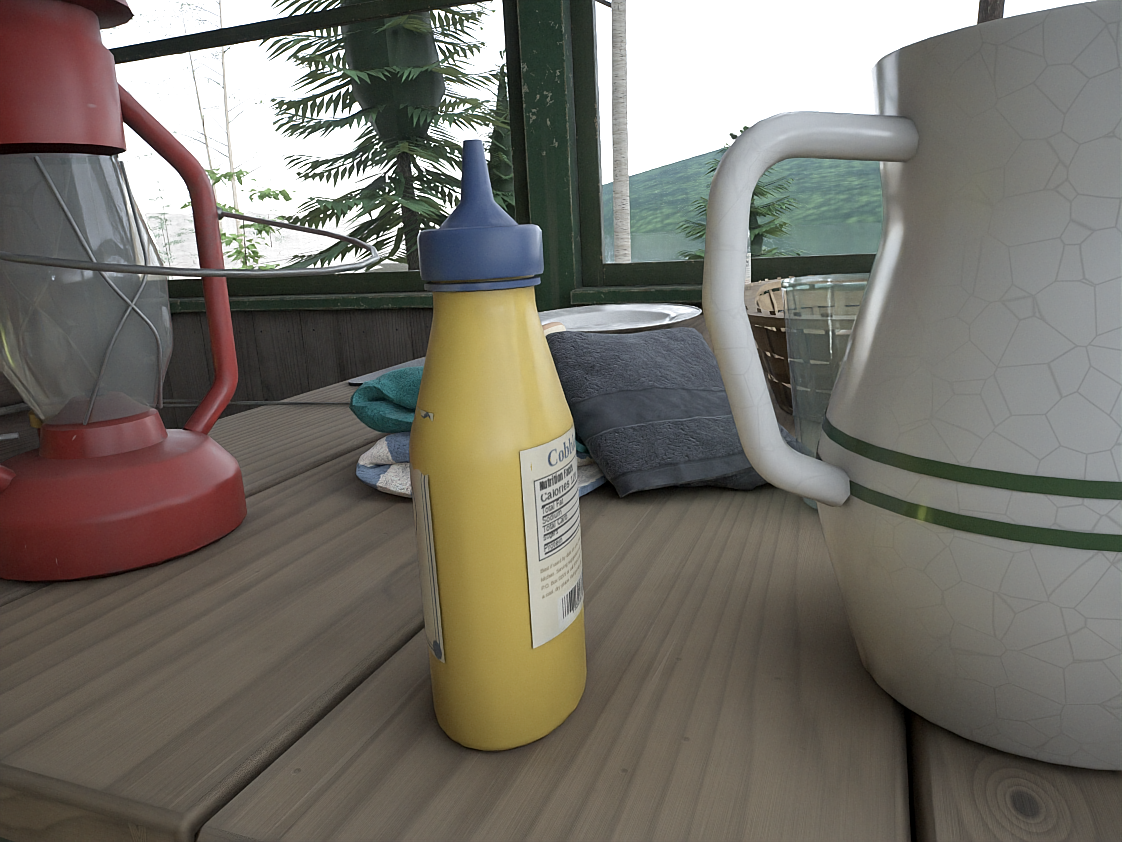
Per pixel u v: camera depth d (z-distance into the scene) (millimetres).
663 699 260
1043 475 191
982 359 201
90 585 375
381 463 484
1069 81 182
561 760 233
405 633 318
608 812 211
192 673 292
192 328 1979
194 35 1823
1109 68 178
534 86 1535
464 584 224
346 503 474
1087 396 188
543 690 237
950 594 210
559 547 236
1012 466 195
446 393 221
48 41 358
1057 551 191
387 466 480
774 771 223
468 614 226
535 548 227
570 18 1517
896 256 229
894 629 233
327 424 686
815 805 209
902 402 218
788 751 231
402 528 428
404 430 484
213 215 463
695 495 456
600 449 463
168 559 396
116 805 226
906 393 217
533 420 224
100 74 380
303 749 244
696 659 283
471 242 217
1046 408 192
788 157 214
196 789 228
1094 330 187
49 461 397
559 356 500
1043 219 193
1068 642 197
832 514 246
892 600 228
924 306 215
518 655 230
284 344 1889
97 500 377
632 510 437
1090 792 209
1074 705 205
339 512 459
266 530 436
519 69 1573
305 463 566
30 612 349
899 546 218
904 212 226
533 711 236
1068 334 190
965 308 205
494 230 218
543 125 1546
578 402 480
